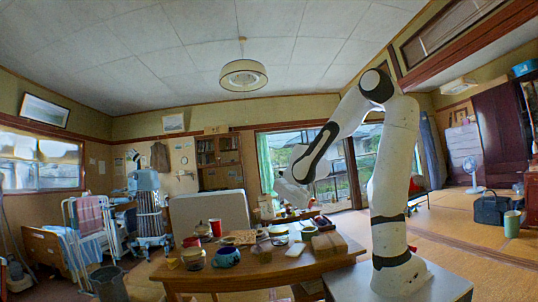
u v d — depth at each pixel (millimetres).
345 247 689
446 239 1525
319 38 1959
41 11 468
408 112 485
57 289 577
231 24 1524
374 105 622
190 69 2105
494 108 2292
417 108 492
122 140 2804
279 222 2401
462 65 2776
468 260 1049
